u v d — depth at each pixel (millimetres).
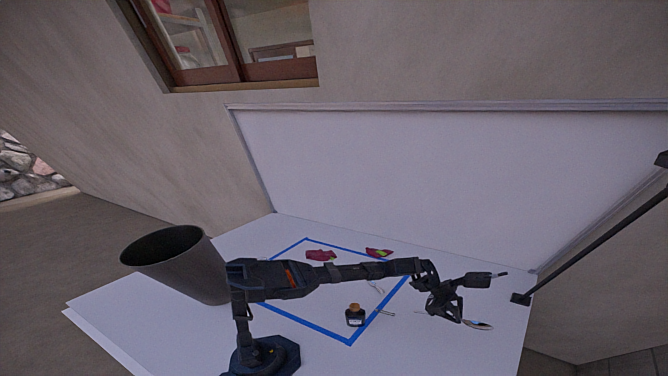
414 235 994
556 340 1164
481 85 550
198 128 1159
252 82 855
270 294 304
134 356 636
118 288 864
